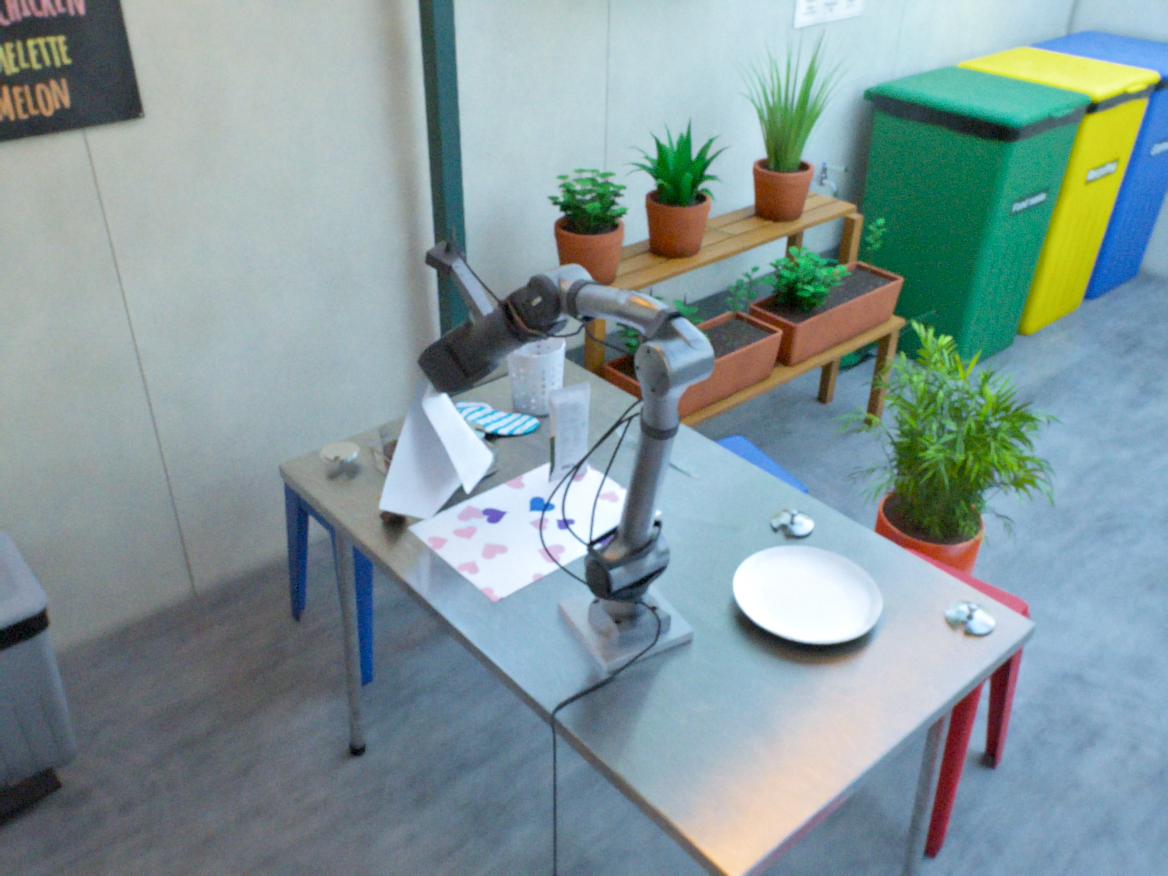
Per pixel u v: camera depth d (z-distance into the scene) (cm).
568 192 265.5
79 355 221.9
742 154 337.3
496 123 268.3
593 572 142.6
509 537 169.9
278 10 219.4
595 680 143.5
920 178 351.7
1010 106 328.7
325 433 273.2
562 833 209.2
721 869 119.0
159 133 213.8
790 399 357.0
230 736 229.2
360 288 261.7
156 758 223.9
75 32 194.9
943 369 248.2
